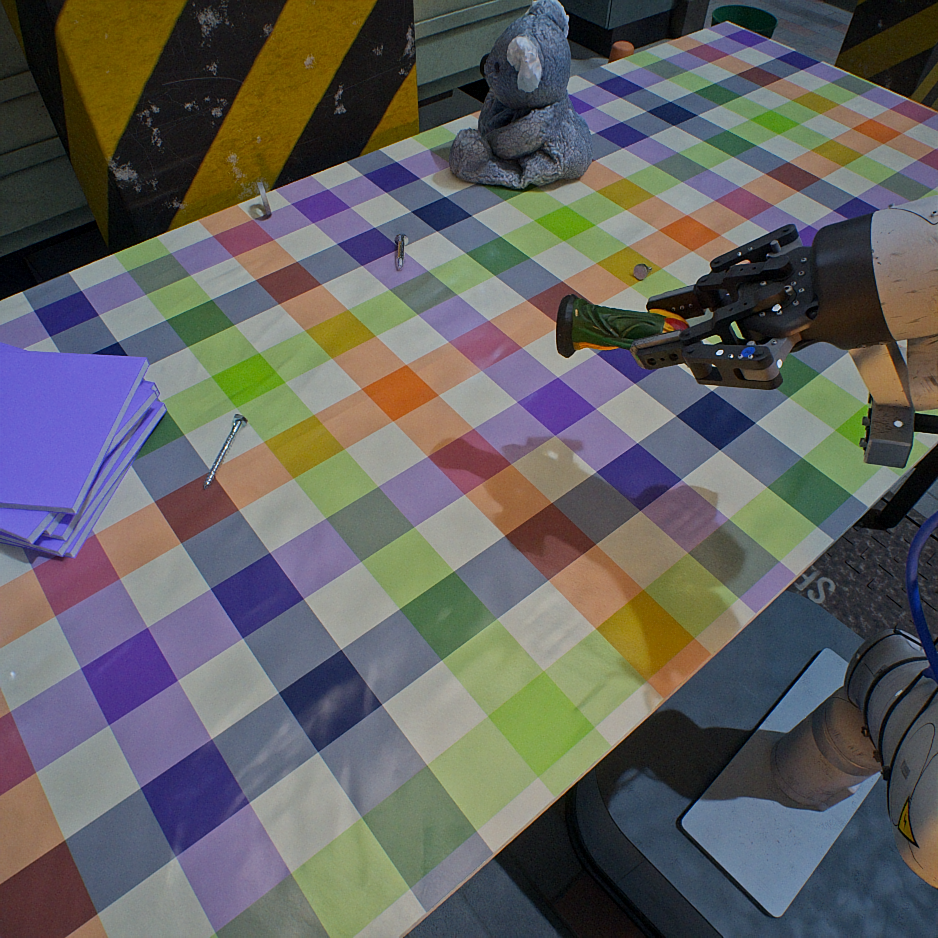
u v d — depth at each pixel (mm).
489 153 919
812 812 899
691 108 1085
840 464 666
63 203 1158
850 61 2254
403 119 1056
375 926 438
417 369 734
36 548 589
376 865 459
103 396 632
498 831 473
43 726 509
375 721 516
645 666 544
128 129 820
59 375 647
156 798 481
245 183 960
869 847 882
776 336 420
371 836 470
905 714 428
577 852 1125
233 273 825
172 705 521
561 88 867
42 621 559
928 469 1382
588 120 1055
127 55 769
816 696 992
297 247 856
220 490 639
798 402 713
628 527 620
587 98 1098
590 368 738
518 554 603
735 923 832
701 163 986
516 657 548
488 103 980
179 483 643
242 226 882
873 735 516
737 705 994
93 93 772
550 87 853
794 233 470
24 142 1064
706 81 1143
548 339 763
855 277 386
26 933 430
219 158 914
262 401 704
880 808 911
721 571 595
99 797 481
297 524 618
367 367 734
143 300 795
